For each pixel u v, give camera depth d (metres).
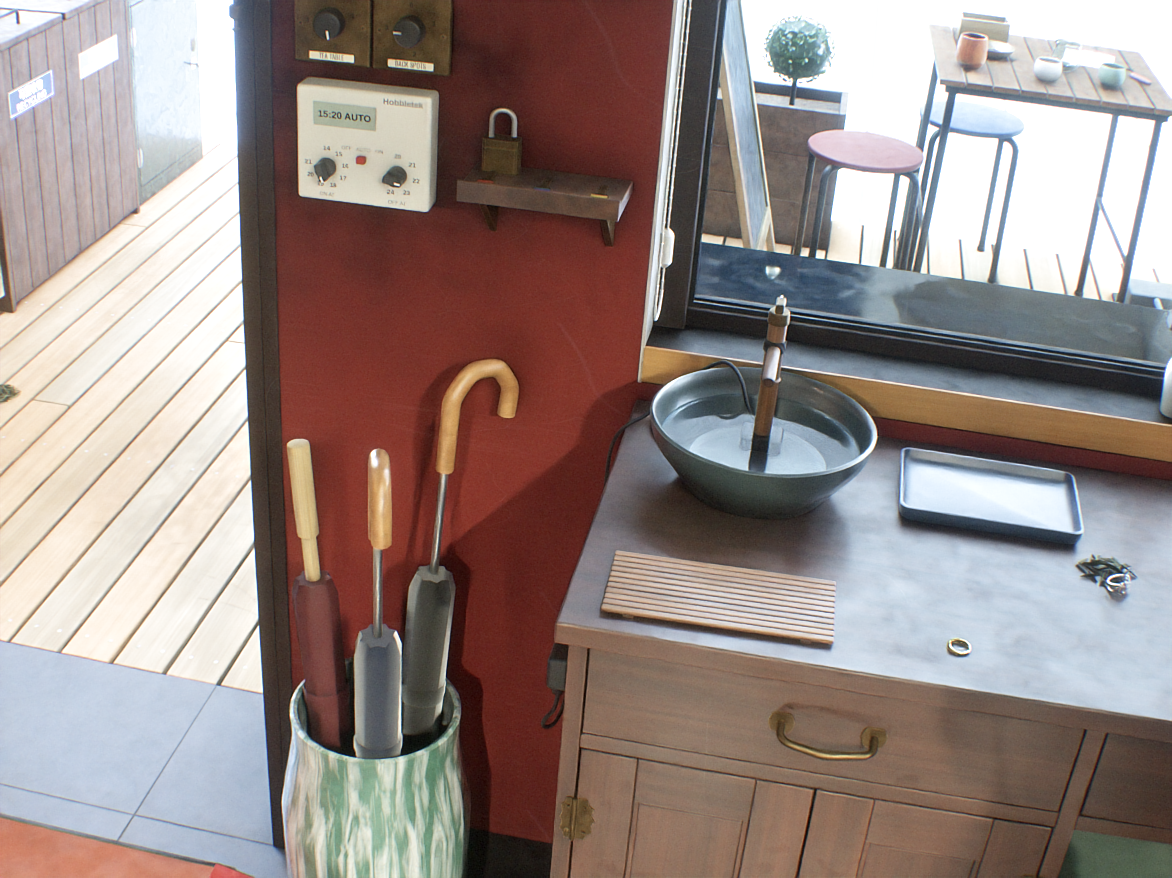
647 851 1.491
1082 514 1.571
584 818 1.475
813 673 1.323
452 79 1.592
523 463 1.806
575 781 1.455
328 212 1.696
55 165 3.810
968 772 1.358
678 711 1.388
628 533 1.485
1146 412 1.645
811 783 1.400
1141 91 3.567
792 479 1.447
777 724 1.367
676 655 1.342
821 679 1.324
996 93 3.521
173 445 3.214
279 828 2.193
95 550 2.853
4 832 2.186
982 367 1.712
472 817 2.107
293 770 1.819
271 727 2.096
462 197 1.559
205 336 3.675
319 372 1.801
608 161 1.603
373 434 1.828
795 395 1.637
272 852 2.206
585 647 1.359
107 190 4.124
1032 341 1.812
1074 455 1.659
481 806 2.093
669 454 1.500
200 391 3.430
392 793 1.767
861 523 1.528
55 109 3.759
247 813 2.273
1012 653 1.350
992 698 1.299
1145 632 1.390
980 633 1.374
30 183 3.700
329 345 1.780
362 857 1.795
